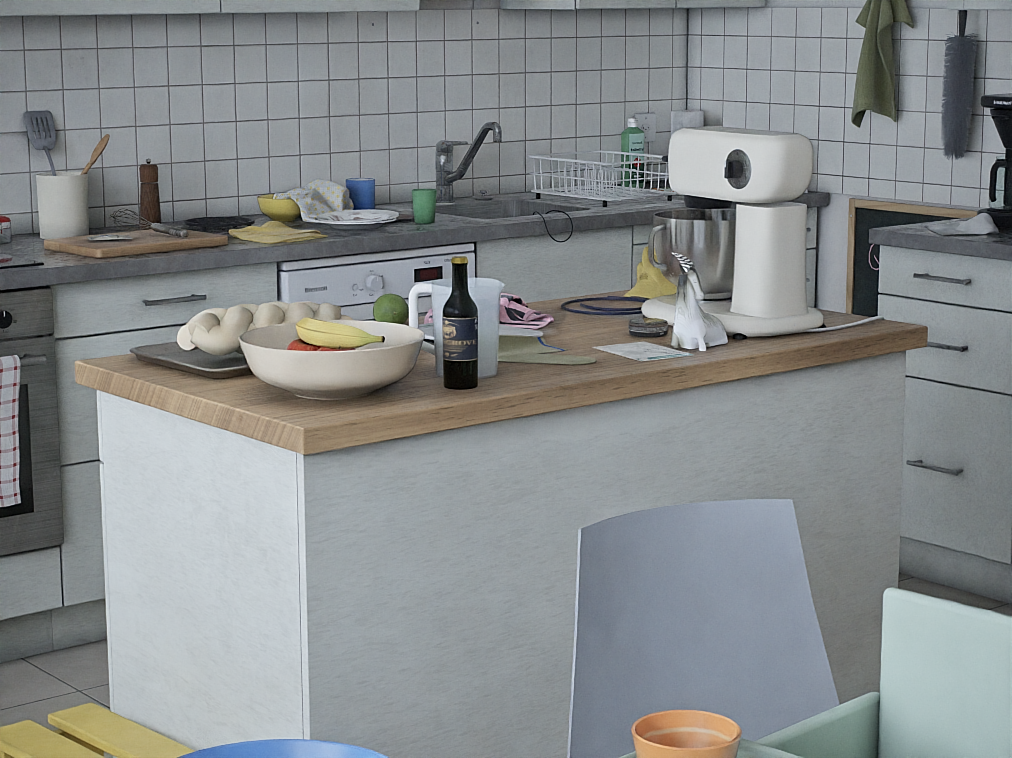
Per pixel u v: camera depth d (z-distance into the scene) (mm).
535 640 3161
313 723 2910
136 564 3261
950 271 4940
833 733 2247
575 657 2672
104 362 3282
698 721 2052
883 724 2298
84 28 5041
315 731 2914
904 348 3577
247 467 2950
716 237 3575
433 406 2927
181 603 3159
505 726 3148
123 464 3253
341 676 2929
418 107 5729
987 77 5477
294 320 3308
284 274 4838
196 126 5284
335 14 5506
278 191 5474
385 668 2979
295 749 1855
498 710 3134
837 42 5876
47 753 3078
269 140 5432
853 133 5871
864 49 5636
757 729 2826
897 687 2277
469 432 3014
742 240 3510
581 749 2680
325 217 5162
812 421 3498
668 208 5563
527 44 5946
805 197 5906
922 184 5697
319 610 2887
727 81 6241
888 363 3605
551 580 3164
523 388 3057
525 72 5957
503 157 5952
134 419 3205
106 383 3221
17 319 4396
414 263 5067
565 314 3751
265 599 2957
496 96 5901
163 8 4790
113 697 3390
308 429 2789
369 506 2916
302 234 4924
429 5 5710
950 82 5460
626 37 6188
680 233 3592
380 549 2940
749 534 2832
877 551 3663
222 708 3099
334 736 2937
